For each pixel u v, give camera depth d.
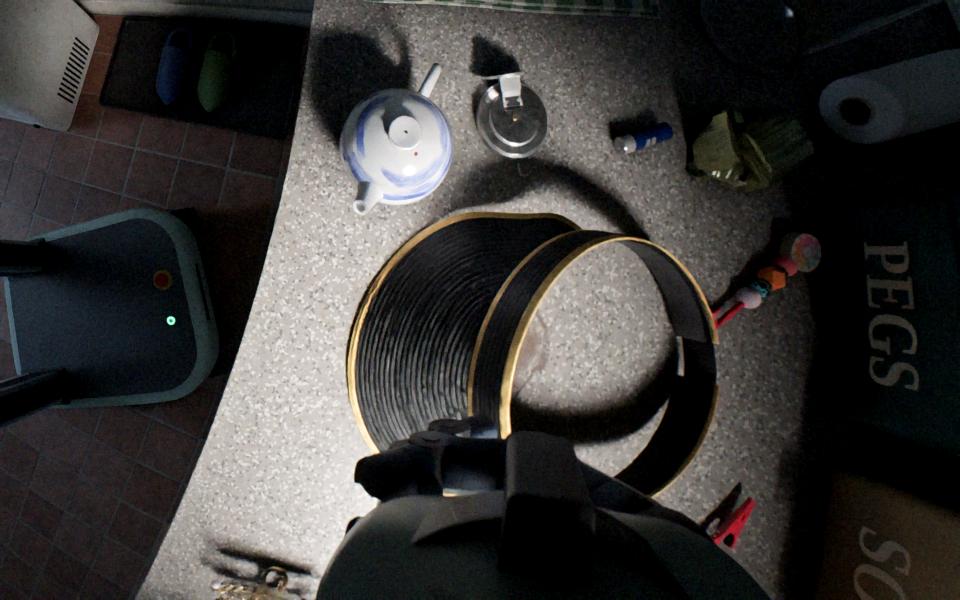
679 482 0.102
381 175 0.248
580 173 0.212
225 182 1.235
